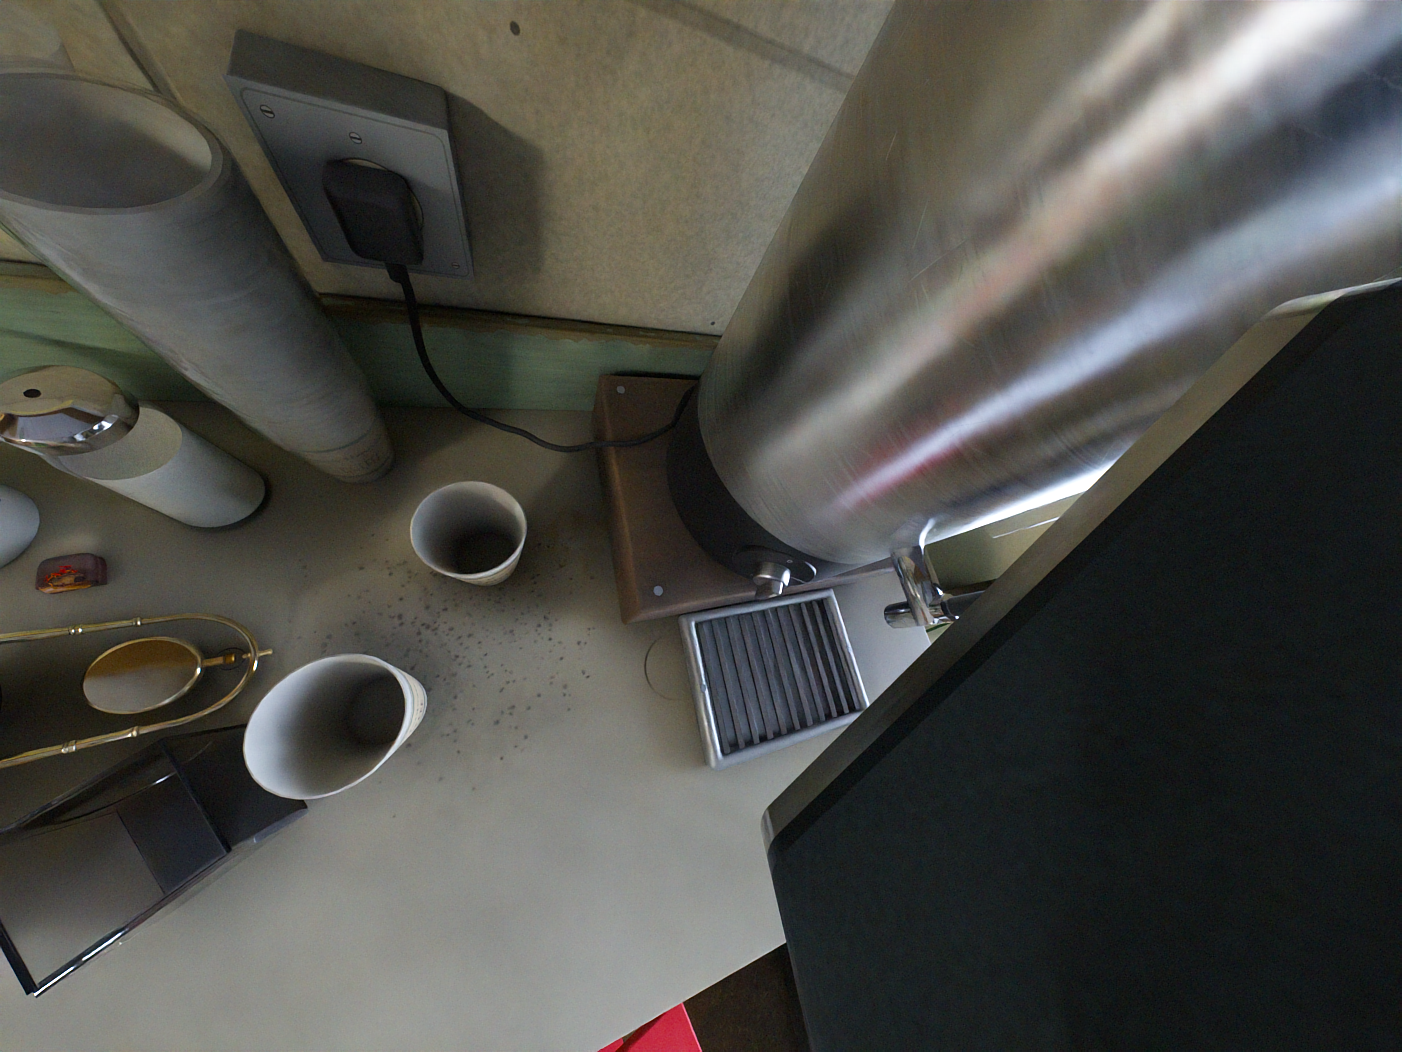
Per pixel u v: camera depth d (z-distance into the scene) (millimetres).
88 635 275
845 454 190
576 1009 290
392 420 392
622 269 322
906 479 183
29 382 208
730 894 347
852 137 143
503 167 243
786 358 189
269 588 316
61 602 276
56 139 163
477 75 204
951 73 109
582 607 390
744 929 342
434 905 285
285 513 337
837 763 73
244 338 200
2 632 263
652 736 370
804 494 226
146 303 171
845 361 164
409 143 196
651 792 354
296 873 269
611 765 351
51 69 176
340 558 338
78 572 275
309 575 327
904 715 68
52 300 248
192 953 244
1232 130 80
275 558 324
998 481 168
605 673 376
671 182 269
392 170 204
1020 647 59
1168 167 87
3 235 226
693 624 399
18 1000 219
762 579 307
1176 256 94
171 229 155
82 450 218
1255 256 89
